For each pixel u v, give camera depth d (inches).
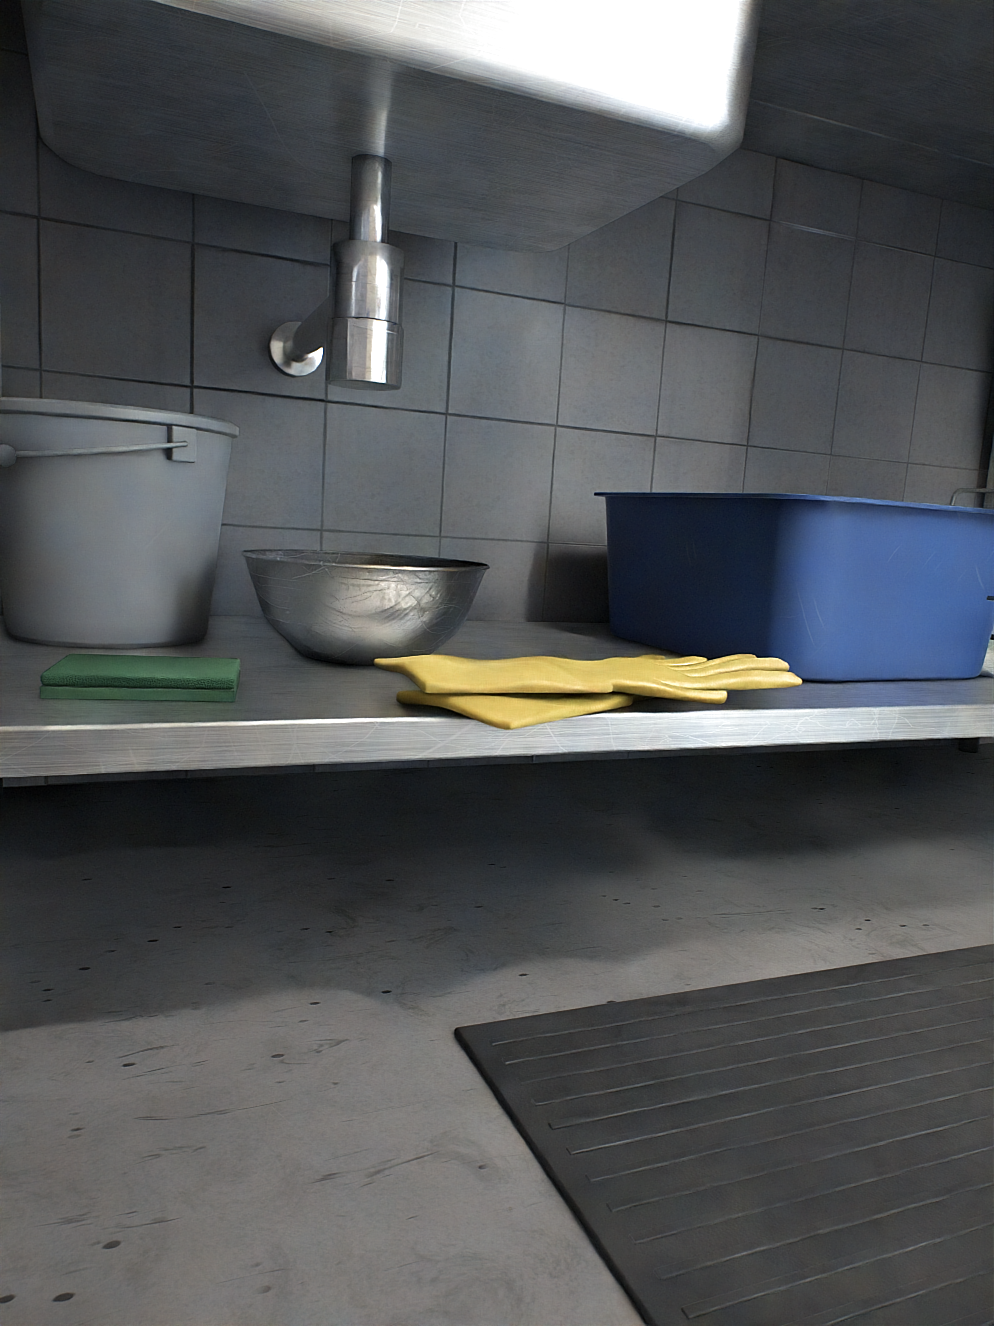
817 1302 16.60
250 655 33.26
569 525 50.96
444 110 27.29
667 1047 24.36
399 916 31.63
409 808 43.18
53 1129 20.08
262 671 30.28
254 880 33.86
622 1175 19.48
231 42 24.10
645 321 50.66
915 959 30.47
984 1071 24.24
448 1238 17.76
